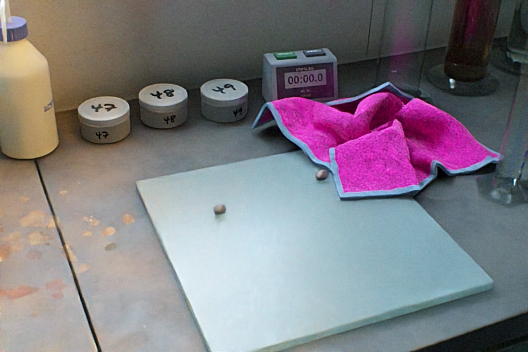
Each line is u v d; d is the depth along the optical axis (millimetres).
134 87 1065
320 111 942
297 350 669
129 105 1050
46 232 801
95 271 750
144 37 1031
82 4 970
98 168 910
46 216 825
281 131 944
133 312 702
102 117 945
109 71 1036
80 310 702
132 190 873
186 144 966
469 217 851
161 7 1019
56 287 728
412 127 963
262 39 1114
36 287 727
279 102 963
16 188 868
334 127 926
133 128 996
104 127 945
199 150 954
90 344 667
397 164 872
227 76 1122
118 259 767
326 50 1065
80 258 766
